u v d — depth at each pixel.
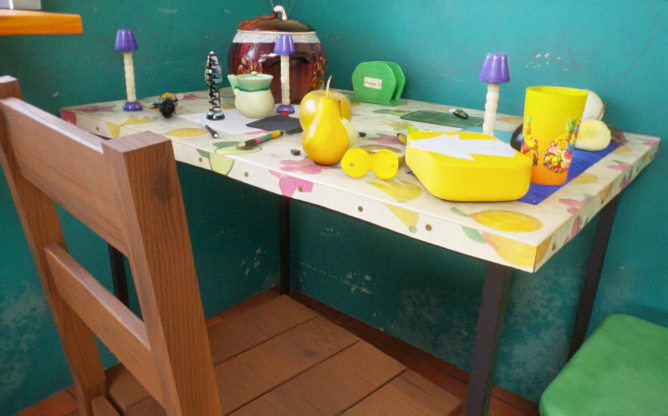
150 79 1.386
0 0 1.081
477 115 1.232
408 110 1.264
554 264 1.296
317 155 0.793
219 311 1.796
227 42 1.541
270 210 1.860
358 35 1.490
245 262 1.831
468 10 1.271
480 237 0.600
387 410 0.750
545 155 0.737
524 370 1.426
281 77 1.160
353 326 1.746
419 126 1.099
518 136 0.819
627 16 1.066
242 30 1.246
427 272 1.549
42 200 0.634
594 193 0.727
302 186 0.758
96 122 1.086
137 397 0.760
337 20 1.523
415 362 1.579
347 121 0.885
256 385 0.791
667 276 1.142
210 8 1.469
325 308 1.844
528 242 0.568
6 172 0.619
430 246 1.518
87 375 0.740
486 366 0.693
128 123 1.042
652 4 1.034
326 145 0.782
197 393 0.435
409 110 1.265
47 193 0.546
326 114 0.783
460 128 1.093
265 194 1.821
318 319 0.961
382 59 1.460
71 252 1.341
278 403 0.757
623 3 1.065
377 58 1.470
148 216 0.359
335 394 0.778
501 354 1.459
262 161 0.822
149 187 0.354
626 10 1.064
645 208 1.135
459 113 1.191
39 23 0.808
